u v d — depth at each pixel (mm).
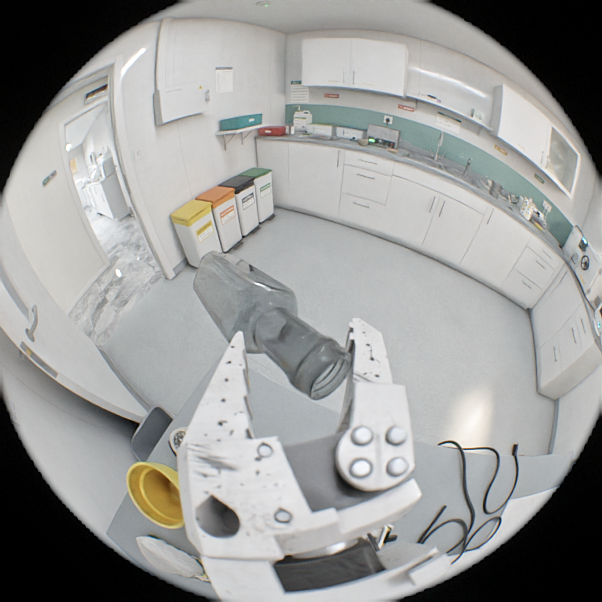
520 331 1349
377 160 1510
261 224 2221
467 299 1612
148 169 1044
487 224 1313
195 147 1308
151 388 1082
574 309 619
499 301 1601
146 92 595
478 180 1478
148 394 1050
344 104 1643
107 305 1487
